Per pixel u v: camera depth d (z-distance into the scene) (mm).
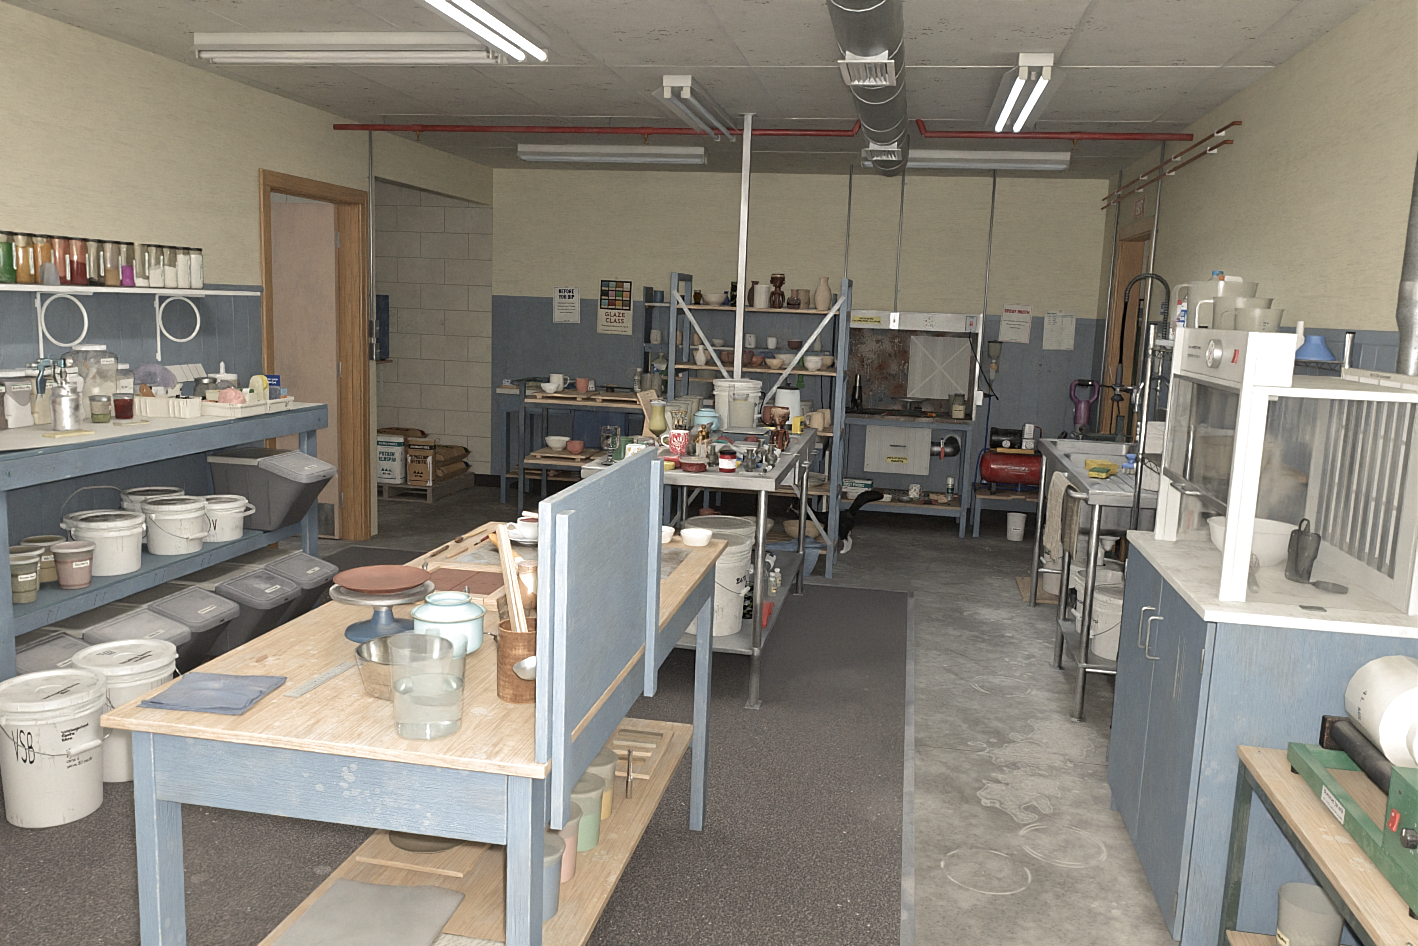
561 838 2278
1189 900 2512
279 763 1675
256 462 4641
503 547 1860
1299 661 2393
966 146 6293
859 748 3805
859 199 7861
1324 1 3222
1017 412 7874
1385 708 2042
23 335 4019
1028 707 4266
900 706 4224
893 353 7811
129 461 3764
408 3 3648
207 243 5036
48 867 2833
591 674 1777
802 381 7762
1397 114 2990
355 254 6387
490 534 2894
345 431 6560
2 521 3296
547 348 8443
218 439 4243
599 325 8339
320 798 1671
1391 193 2994
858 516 8052
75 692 3072
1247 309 4217
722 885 2874
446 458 8144
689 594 2578
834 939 2649
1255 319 4110
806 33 3837
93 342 4365
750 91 4921
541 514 1519
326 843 3011
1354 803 2021
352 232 6371
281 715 1715
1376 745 2085
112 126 4402
